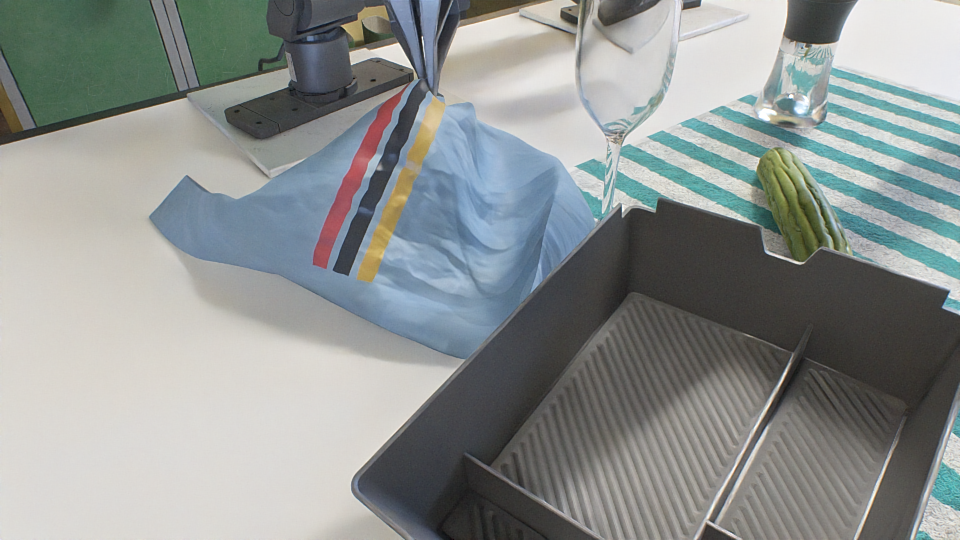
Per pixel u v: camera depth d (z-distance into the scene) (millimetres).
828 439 333
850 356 358
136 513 320
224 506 322
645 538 296
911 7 933
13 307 446
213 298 450
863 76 725
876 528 267
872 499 304
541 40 854
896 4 945
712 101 691
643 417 348
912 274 448
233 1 1304
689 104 686
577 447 336
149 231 517
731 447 331
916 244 475
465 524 306
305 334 419
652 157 588
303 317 432
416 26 447
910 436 303
